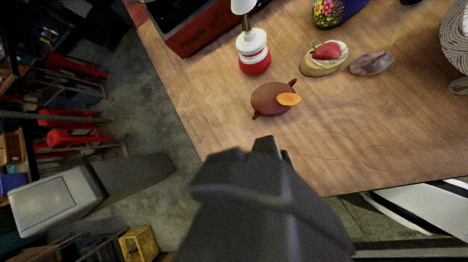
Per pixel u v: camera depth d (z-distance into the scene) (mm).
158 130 1420
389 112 228
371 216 790
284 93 218
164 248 1328
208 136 351
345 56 223
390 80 229
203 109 360
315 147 264
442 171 204
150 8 297
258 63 251
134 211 1500
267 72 304
